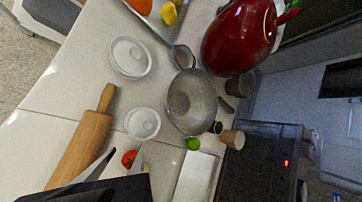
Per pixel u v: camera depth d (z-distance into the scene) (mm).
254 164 1649
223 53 378
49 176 276
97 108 284
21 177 258
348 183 1488
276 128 1616
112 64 305
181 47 436
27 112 254
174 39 412
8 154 248
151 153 408
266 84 2527
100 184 124
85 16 295
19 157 254
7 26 771
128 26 346
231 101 689
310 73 2079
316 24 2561
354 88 1787
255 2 323
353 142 1557
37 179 268
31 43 809
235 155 1884
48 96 266
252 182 1619
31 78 810
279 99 2237
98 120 267
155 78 401
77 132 257
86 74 297
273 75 2497
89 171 165
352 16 1596
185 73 389
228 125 685
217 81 601
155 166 421
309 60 2070
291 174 1359
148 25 358
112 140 336
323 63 2024
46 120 267
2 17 765
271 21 340
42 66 830
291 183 1338
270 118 2221
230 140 545
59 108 275
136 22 358
